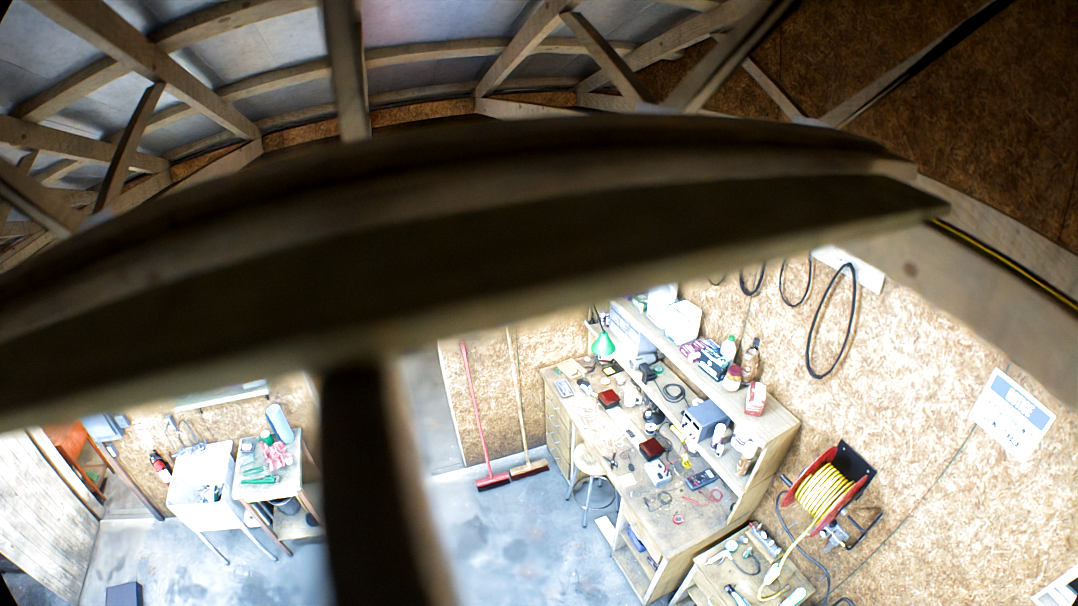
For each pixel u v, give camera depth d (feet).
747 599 5.149
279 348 0.519
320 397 0.527
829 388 4.841
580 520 9.637
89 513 6.199
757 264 0.817
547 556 8.753
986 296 0.942
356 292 0.652
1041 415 1.776
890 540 3.669
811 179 1.348
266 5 2.379
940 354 3.130
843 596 4.344
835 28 3.373
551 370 10.263
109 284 0.723
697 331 7.122
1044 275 1.391
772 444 5.219
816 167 1.553
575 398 9.386
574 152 1.257
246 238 0.886
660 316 7.461
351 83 1.504
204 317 0.591
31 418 0.312
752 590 5.279
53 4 0.658
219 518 6.534
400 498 0.395
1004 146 1.931
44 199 0.960
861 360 4.278
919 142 2.923
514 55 4.880
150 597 5.393
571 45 5.341
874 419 4.109
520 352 10.027
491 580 8.171
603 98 6.882
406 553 0.338
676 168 1.283
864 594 3.934
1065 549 1.139
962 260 1.036
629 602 7.546
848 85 3.552
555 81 7.350
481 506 10.050
